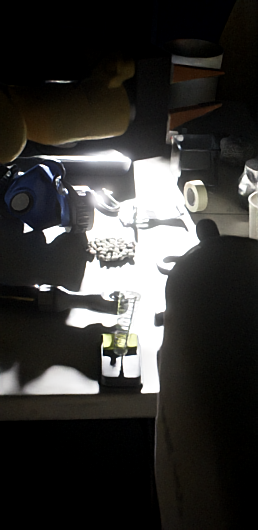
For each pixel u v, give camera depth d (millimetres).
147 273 2236
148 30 4293
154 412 1914
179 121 1709
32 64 4669
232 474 1115
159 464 1491
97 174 2570
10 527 2088
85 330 2050
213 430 1185
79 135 1595
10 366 1938
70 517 2245
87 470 2283
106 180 2562
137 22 4606
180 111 1706
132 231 2374
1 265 2213
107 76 1603
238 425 1154
